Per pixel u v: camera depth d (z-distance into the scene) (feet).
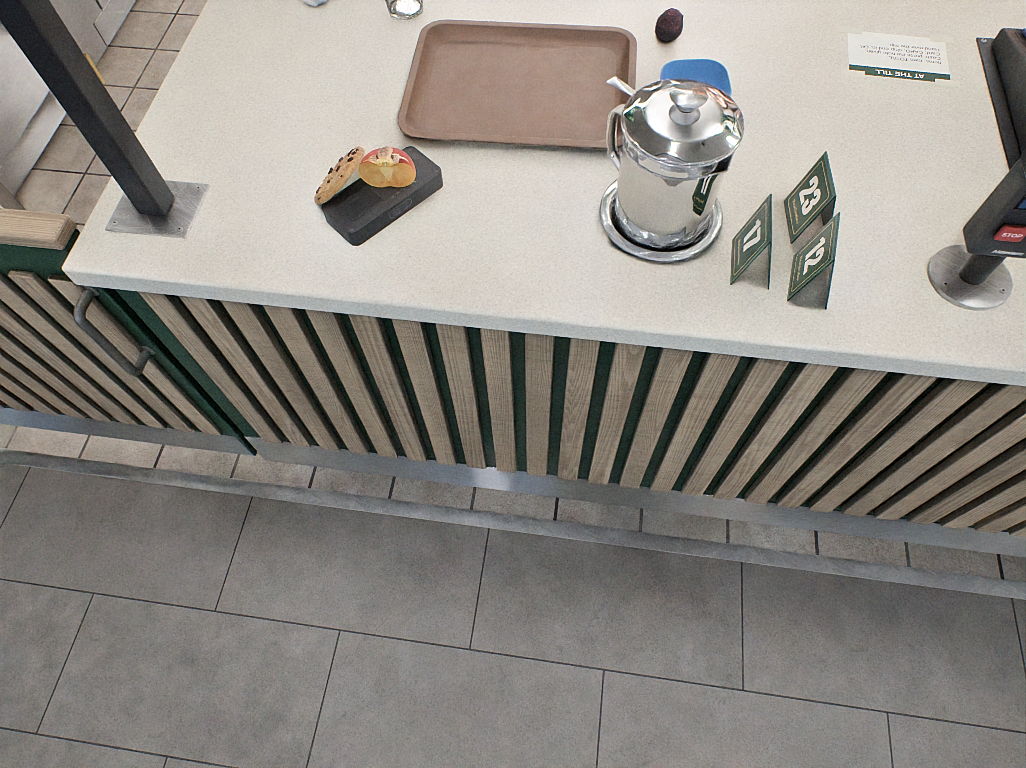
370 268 3.074
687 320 2.900
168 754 4.873
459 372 3.635
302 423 4.739
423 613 5.269
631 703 4.940
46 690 5.091
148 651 5.198
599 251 3.081
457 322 3.038
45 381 4.586
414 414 4.338
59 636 5.267
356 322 3.336
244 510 5.690
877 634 5.108
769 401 3.556
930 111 3.426
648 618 5.206
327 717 4.954
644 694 4.965
